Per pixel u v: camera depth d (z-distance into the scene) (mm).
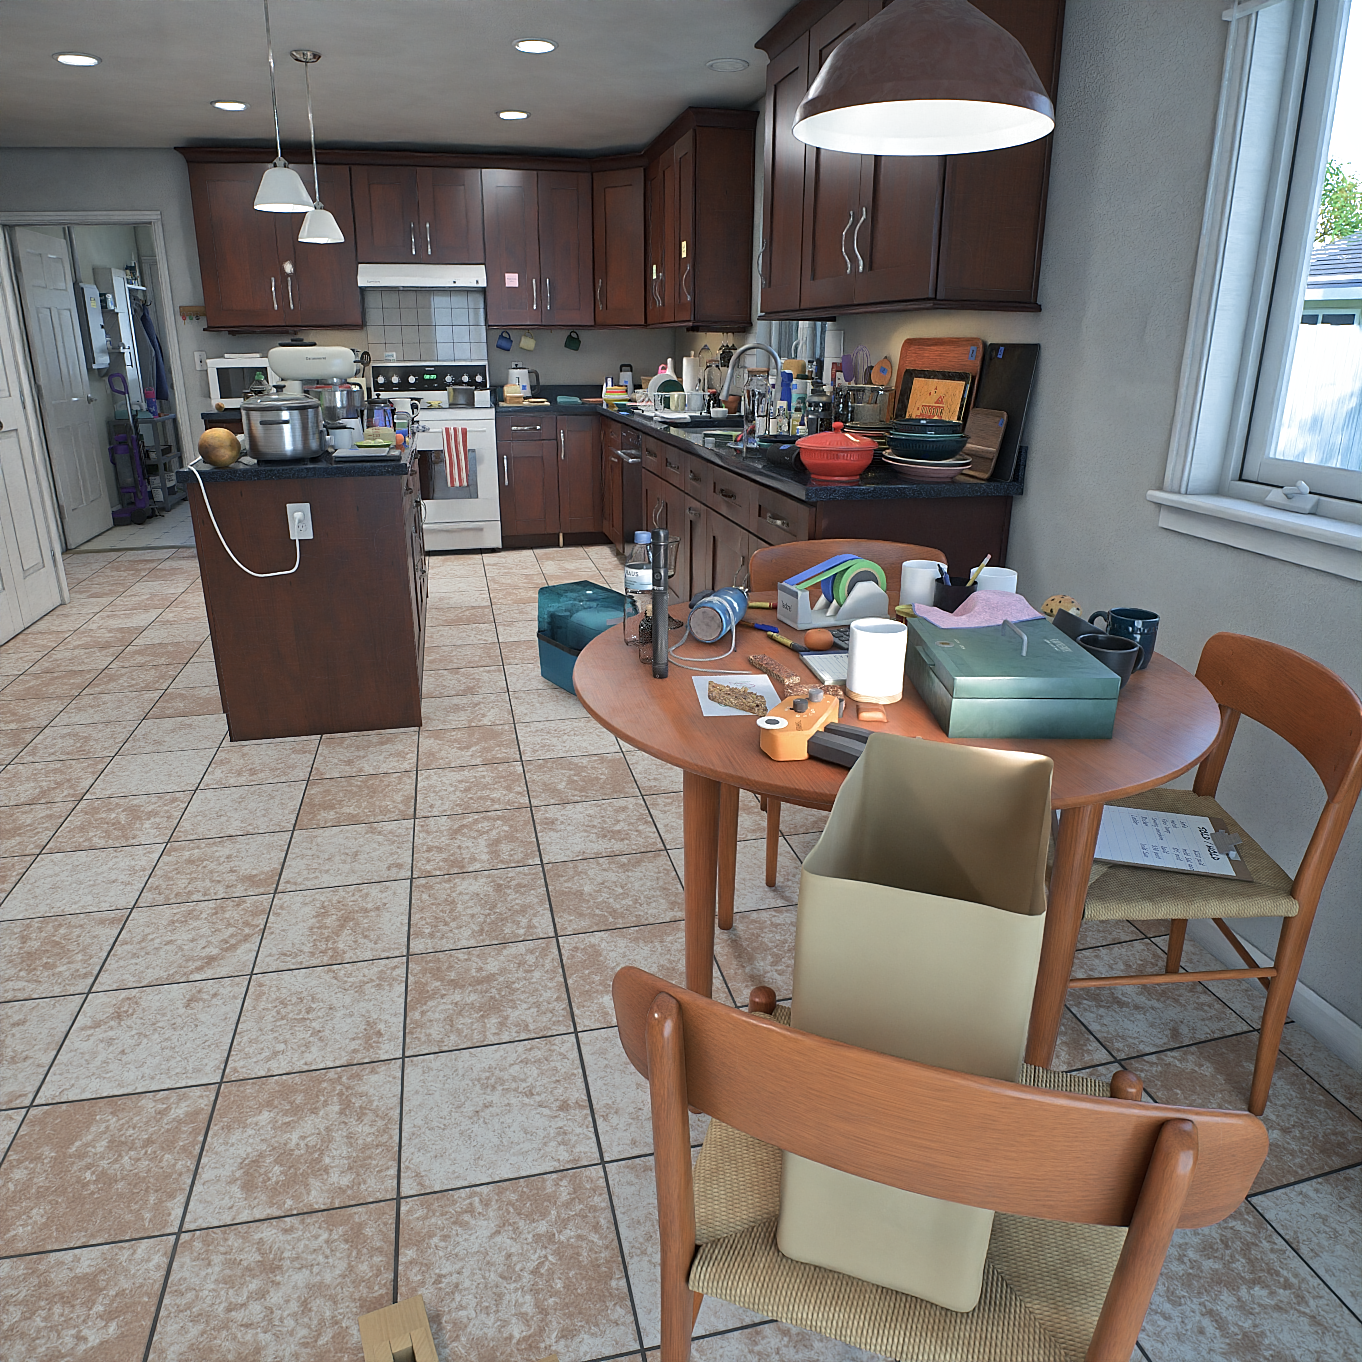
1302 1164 1520
